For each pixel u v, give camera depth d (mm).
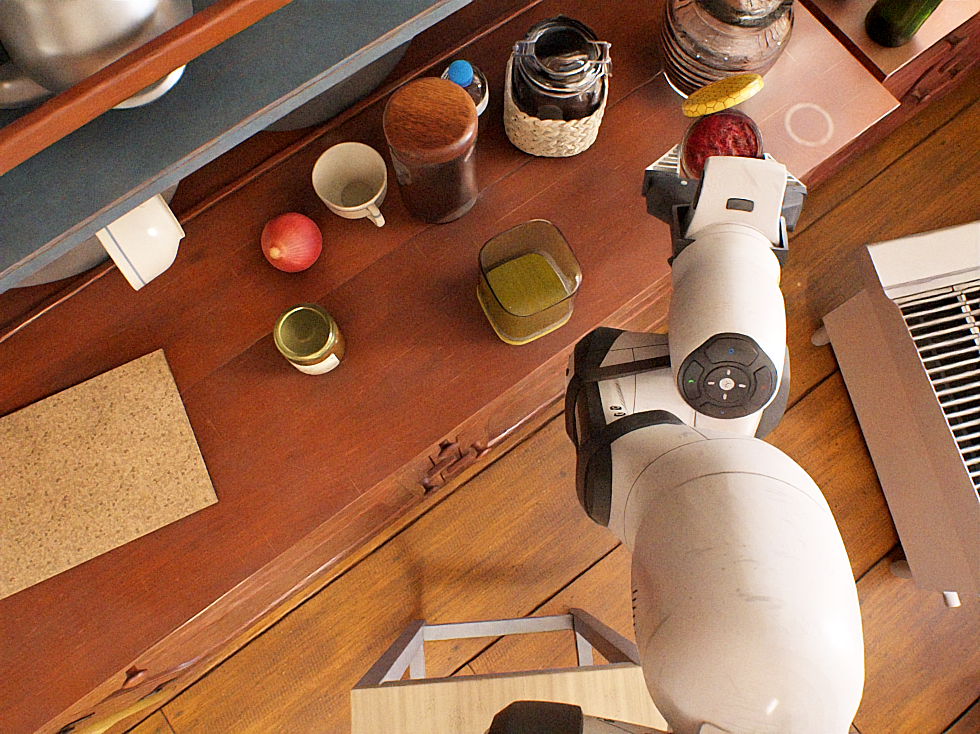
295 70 547
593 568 1623
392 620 1589
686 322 513
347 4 562
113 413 827
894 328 1403
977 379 1492
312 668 1562
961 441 1341
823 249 1824
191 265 879
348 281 876
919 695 1559
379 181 887
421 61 955
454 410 837
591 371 568
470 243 890
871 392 1535
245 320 862
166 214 616
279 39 554
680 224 623
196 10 560
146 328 858
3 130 423
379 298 870
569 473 1675
